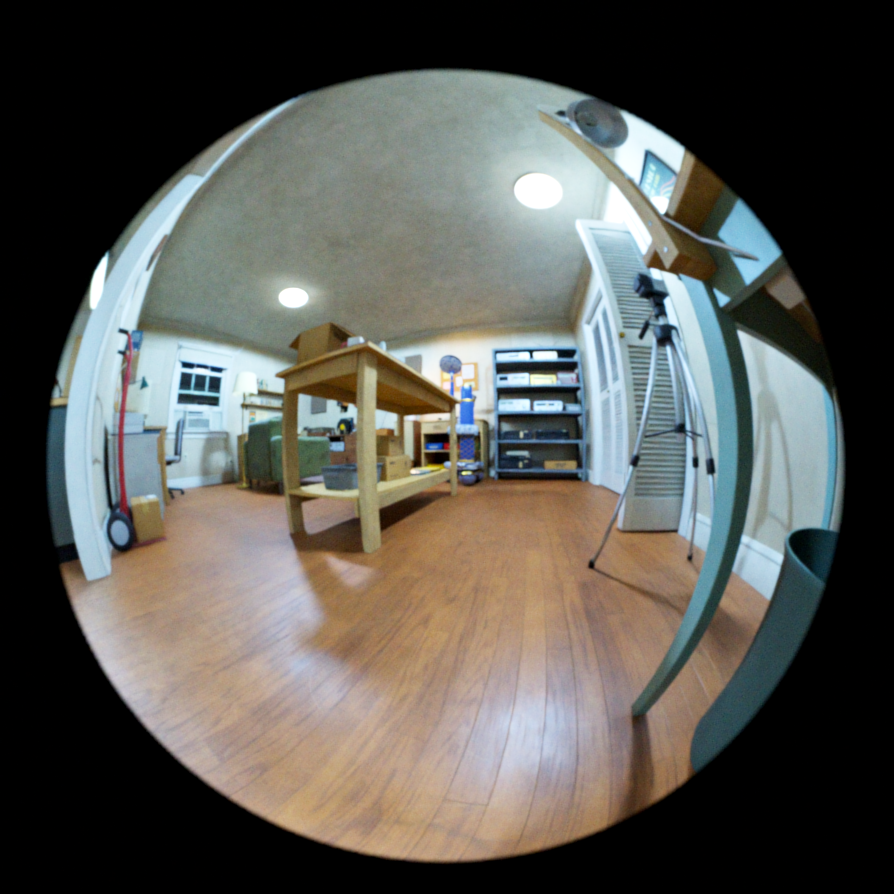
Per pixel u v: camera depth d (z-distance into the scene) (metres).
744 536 0.372
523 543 1.041
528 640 0.443
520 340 3.358
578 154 0.413
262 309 2.244
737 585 0.312
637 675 0.247
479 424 3.150
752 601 0.206
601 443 2.468
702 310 0.131
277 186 0.582
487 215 1.287
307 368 0.987
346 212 1.129
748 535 0.352
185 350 1.859
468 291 2.566
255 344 3.132
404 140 0.480
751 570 0.286
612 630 0.407
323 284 2.118
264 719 0.163
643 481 0.961
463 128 0.382
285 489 1.101
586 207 0.939
